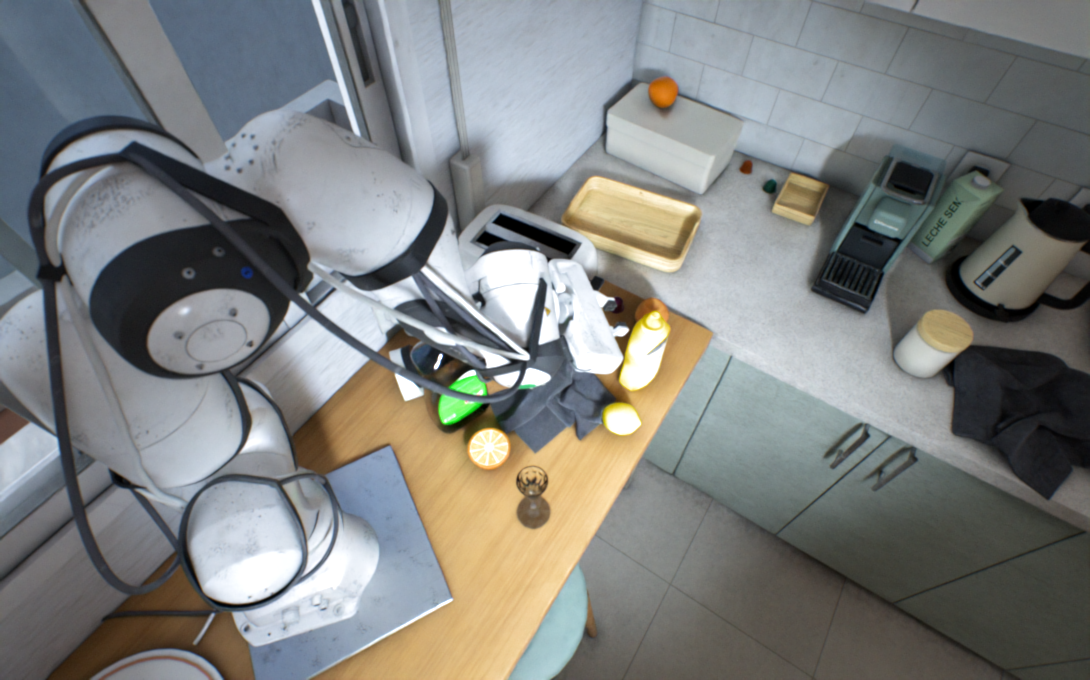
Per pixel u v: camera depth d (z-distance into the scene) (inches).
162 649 31.44
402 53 32.39
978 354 42.64
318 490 28.21
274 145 14.88
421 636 32.76
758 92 55.03
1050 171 46.06
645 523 72.59
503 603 33.81
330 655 31.84
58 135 14.99
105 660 31.97
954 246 50.55
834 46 48.60
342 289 16.02
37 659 30.52
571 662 63.48
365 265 18.06
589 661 63.55
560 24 45.22
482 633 32.87
